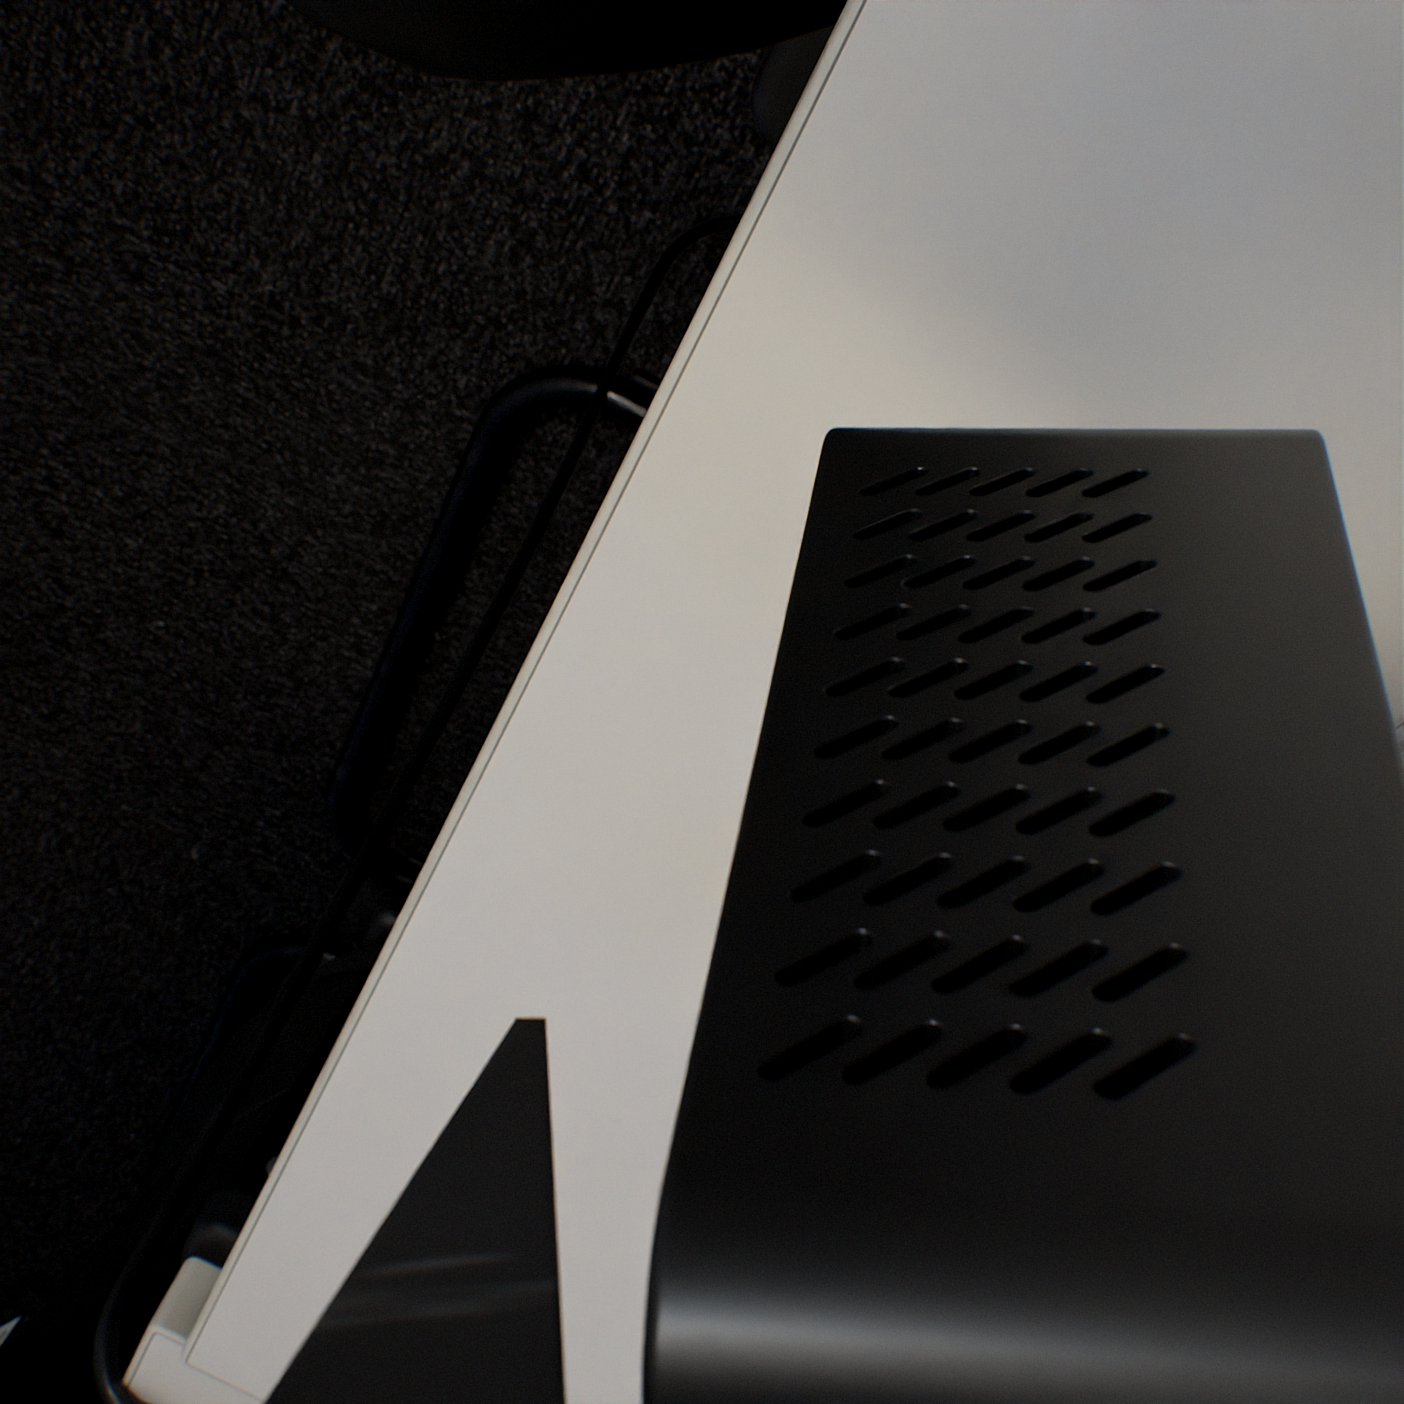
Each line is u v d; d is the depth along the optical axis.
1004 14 0.320
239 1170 0.824
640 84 1.174
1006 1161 0.086
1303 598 0.123
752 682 0.409
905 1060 0.091
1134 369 0.348
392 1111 0.520
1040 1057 0.091
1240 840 0.104
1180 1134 0.087
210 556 1.467
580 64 0.350
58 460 1.451
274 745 1.562
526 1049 0.109
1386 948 0.096
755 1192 0.085
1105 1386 0.080
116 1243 0.921
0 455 1.462
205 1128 0.708
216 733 1.570
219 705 1.552
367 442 1.371
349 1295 0.089
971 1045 0.092
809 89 0.335
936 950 0.099
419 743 0.853
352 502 1.404
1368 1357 0.079
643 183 1.209
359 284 1.301
